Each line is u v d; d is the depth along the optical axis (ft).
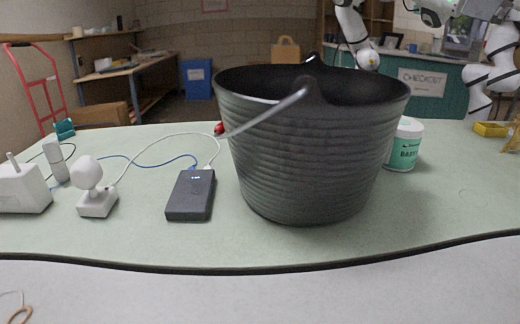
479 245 1.090
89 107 6.824
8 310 0.817
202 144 2.292
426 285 0.935
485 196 1.456
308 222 1.269
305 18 12.006
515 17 1.569
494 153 2.040
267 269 1.125
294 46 7.355
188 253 1.187
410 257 1.093
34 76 5.325
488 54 2.916
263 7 11.672
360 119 0.902
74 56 6.724
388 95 1.417
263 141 1.049
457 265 1.002
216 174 1.840
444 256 1.063
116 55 9.966
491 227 1.194
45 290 0.902
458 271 0.971
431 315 0.809
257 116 0.989
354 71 1.669
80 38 6.447
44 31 5.536
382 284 0.980
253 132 1.055
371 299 0.920
